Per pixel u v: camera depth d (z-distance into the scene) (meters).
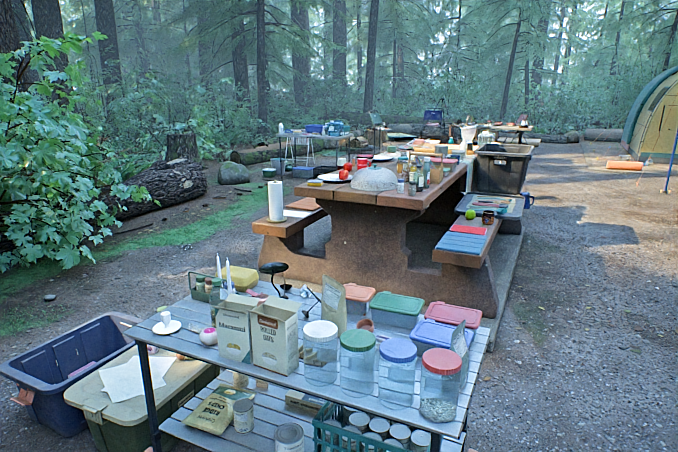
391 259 3.231
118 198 5.384
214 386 2.055
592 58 26.053
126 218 5.651
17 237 3.764
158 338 1.612
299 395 1.921
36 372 2.278
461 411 1.252
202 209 6.058
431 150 4.698
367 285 3.374
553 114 17.098
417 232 4.816
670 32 13.968
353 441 1.583
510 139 12.604
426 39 24.789
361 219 3.247
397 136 13.302
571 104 16.626
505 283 3.582
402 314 1.650
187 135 8.708
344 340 1.288
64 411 2.071
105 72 14.901
